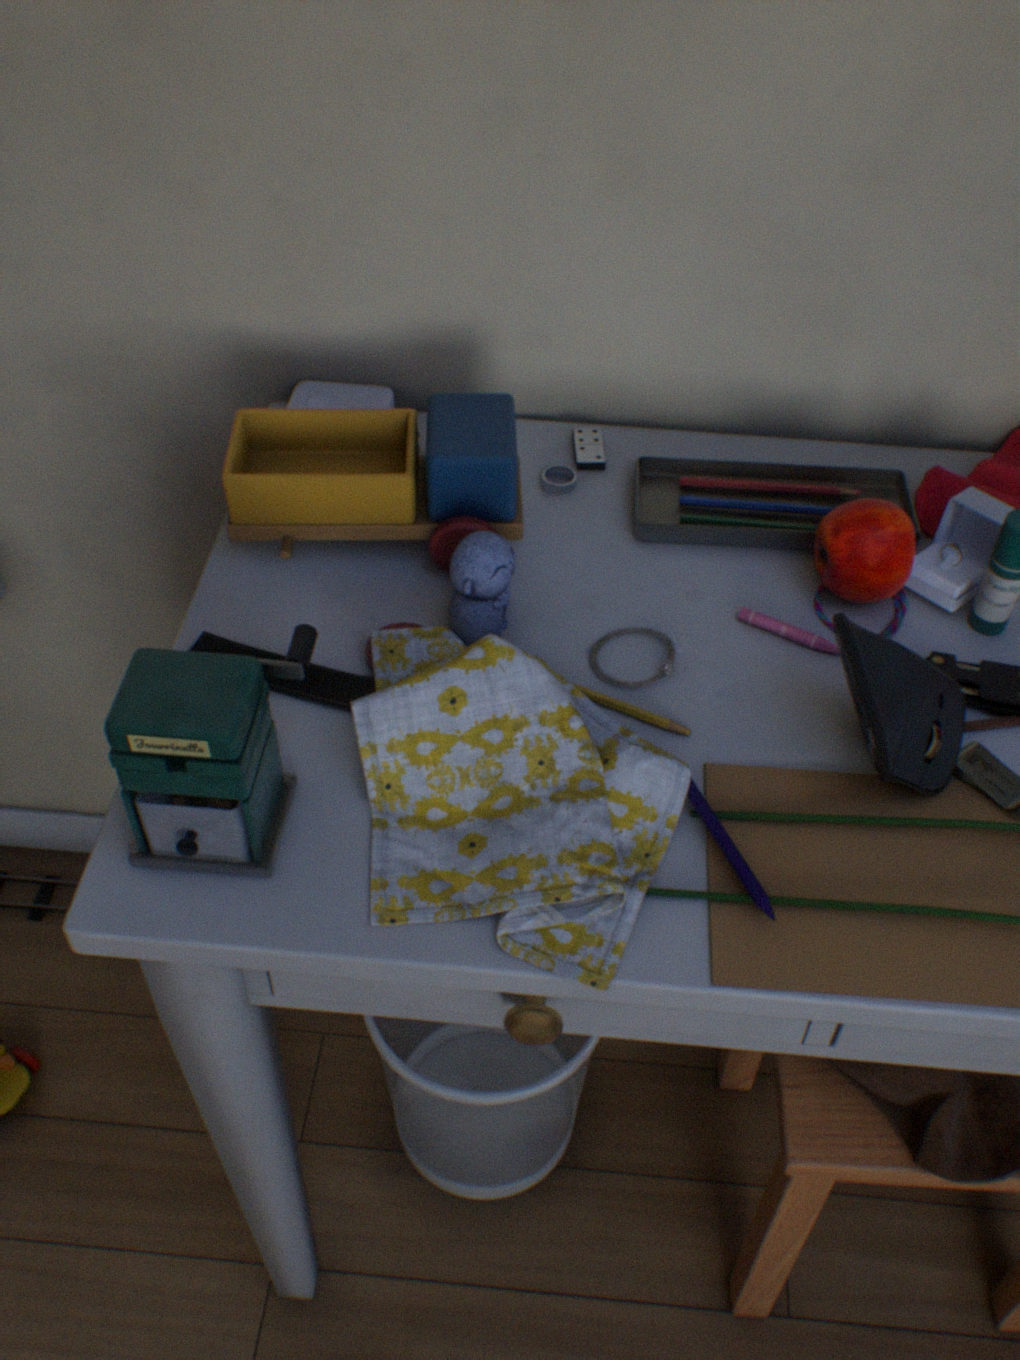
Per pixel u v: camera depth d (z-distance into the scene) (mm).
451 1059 1334
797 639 833
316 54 830
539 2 795
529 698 735
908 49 796
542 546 898
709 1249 1210
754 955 670
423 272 935
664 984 659
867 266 902
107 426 1062
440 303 952
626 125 845
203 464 1082
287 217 913
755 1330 1162
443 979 671
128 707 632
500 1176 1193
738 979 660
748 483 938
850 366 960
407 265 932
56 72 853
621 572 881
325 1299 1171
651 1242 1213
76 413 1055
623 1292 1181
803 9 785
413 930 678
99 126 877
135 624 1231
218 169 892
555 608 854
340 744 767
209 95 855
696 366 972
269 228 921
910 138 835
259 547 890
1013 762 770
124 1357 1133
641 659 823
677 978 662
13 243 947
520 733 733
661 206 883
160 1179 1243
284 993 773
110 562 1174
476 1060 1334
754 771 757
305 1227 1091
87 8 822
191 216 919
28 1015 1361
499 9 800
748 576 882
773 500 938
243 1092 850
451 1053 1339
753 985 658
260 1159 933
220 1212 1223
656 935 679
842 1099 936
